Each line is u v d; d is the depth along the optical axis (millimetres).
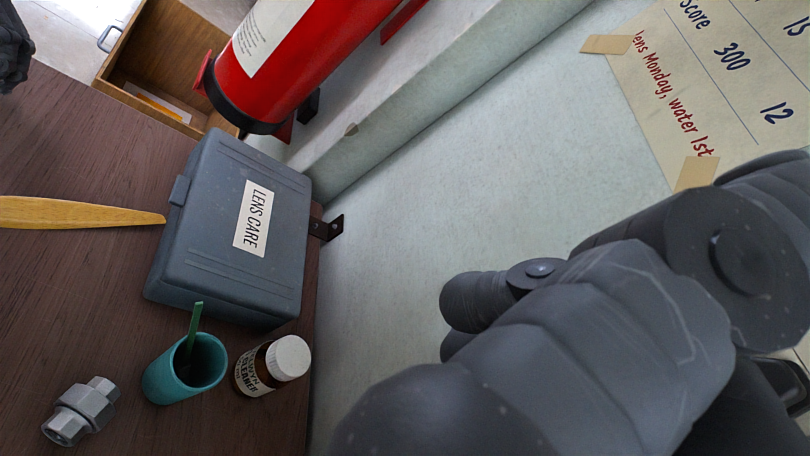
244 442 465
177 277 426
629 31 428
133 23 1136
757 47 335
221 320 508
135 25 1319
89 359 400
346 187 719
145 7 1276
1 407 348
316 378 575
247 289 476
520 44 519
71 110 493
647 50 404
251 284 481
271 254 521
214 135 540
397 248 560
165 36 1350
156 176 531
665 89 375
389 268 556
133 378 418
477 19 493
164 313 465
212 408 457
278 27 584
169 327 463
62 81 501
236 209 514
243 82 646
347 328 569
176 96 1533
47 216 419
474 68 543
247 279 481
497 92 540
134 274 461
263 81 638
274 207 559
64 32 1359
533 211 427
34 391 365
